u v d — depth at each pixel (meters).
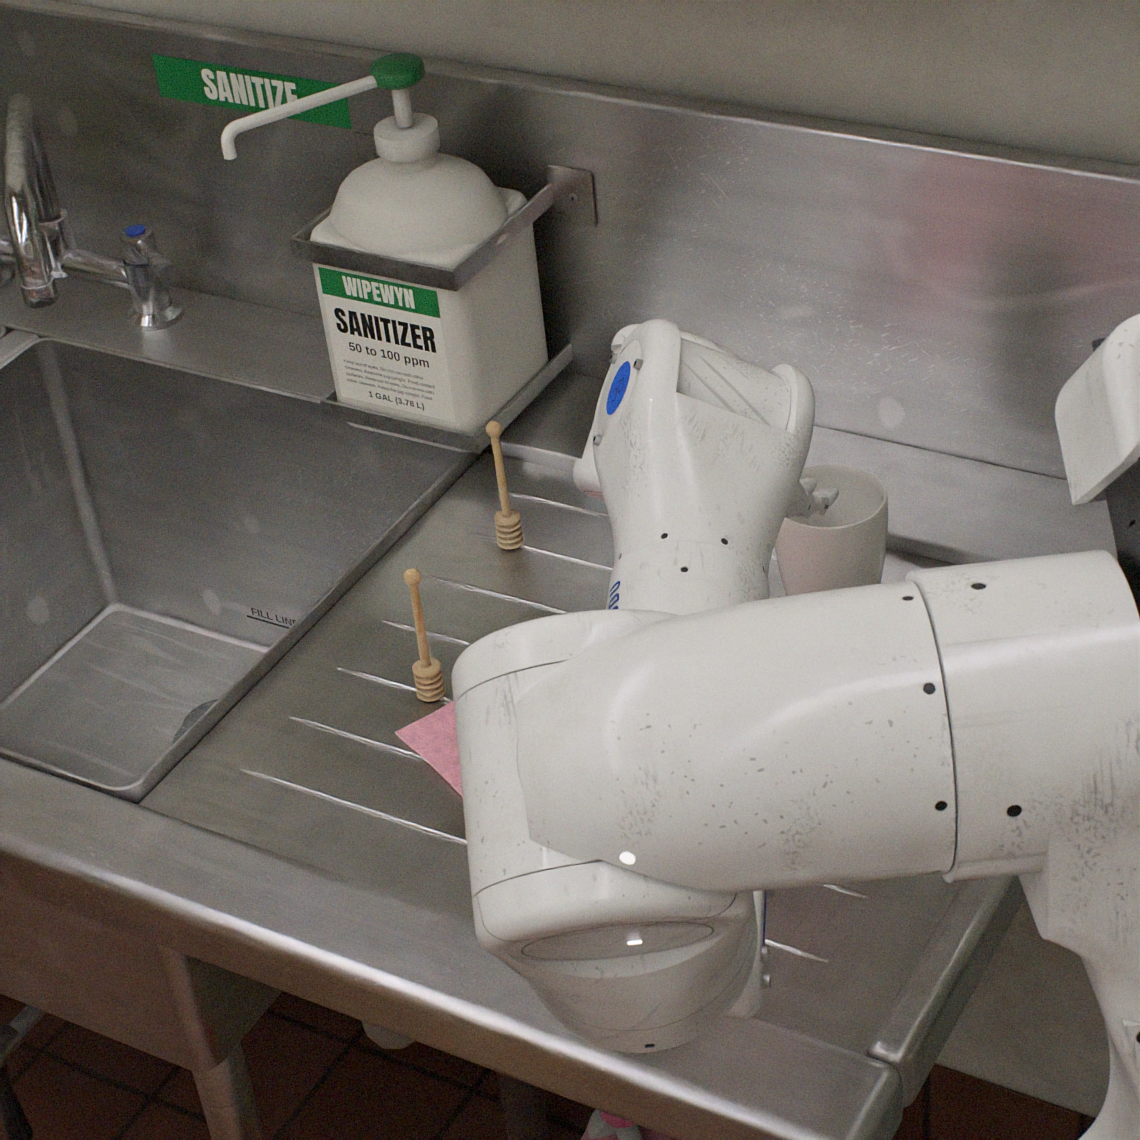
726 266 1.785
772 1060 1.311
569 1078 1.344
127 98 2.005
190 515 2.101
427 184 1.752
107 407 2.074
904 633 0.709
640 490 1.143
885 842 0.709
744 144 1.710
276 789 1.560
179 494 2.092
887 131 1.659
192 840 1.506
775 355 1.811
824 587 1.604
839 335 1.769
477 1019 1.362
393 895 1.450
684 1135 1.319
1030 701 0.694
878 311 1.738
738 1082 1.301
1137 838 0.709
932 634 0.708
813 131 1.674
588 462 1.252
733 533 1.127
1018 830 0.704
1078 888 0.717
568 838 0.726
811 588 1.609
